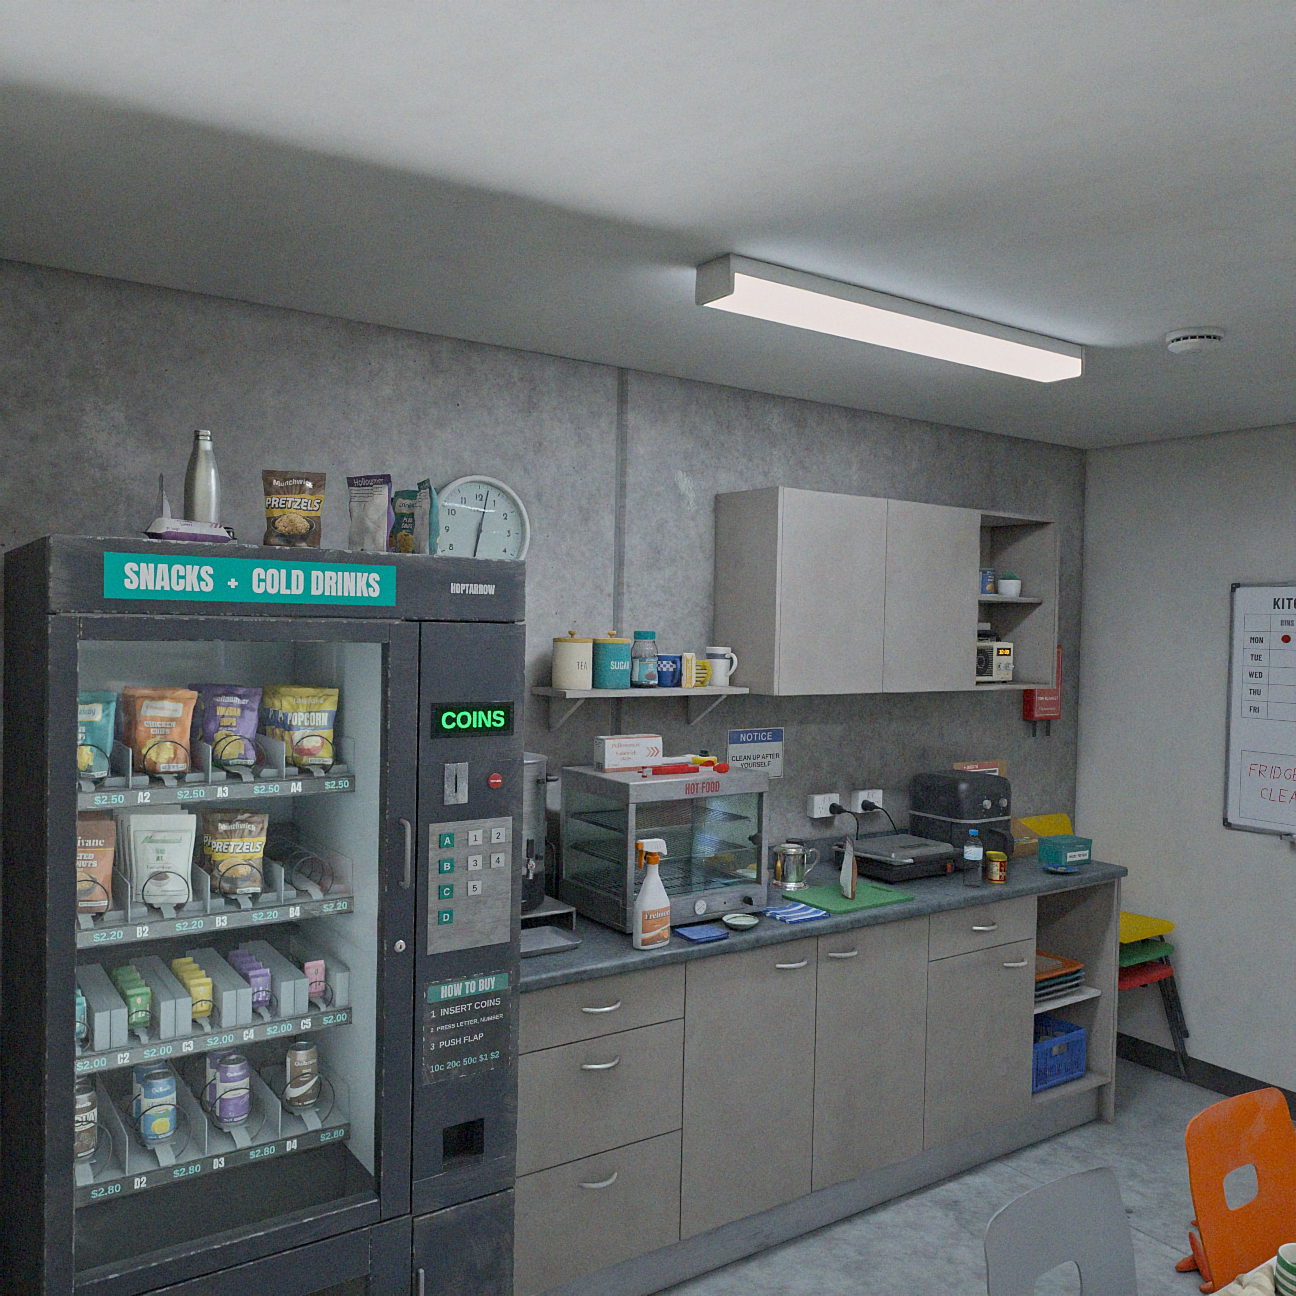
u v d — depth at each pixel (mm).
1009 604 4208
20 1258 2095
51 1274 1814
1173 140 1713
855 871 3269
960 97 1589
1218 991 4173
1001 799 3752
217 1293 1964
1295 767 3936
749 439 3612
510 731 2253
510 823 2261
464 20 1412
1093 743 4603
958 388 3505
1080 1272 1845
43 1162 1813
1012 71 1512
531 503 3168
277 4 1384
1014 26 1399
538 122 1697
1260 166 1801
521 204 2032
